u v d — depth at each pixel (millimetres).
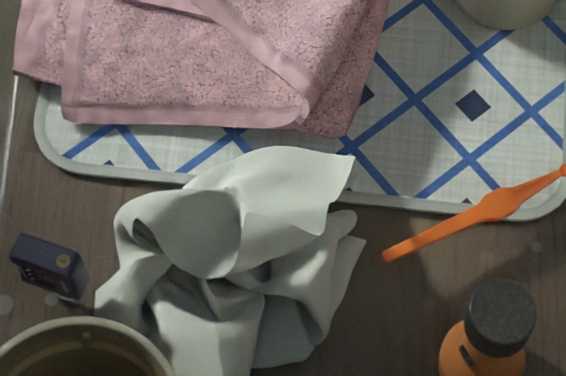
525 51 786
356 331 718
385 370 709
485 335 625
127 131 761
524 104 771
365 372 708
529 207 745
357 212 746
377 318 721
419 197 746
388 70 780
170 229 681
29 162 757
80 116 757
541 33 791
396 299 726
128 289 690
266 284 687
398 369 709
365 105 770
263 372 708
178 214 687
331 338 716
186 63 757
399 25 792
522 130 764
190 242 689
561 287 730
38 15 774
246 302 700
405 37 789
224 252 696
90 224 742
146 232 733
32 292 725
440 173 753
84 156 754
